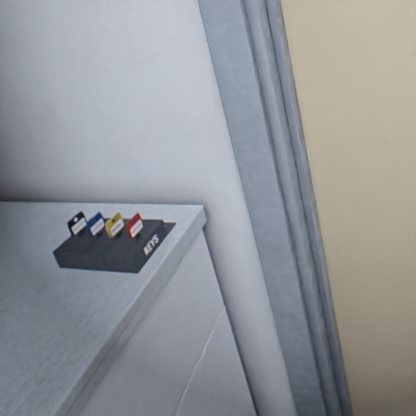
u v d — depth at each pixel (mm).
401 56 450
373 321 602
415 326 586
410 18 433
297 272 513
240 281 554
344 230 555
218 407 518
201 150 488
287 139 472
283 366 597
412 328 589
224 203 510
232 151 478
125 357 361
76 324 347
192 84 458
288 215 492
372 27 446
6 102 538
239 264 542
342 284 591
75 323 349
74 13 461
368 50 456
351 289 590
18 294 395
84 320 350
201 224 496
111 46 465
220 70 429
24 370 311
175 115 479
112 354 333
